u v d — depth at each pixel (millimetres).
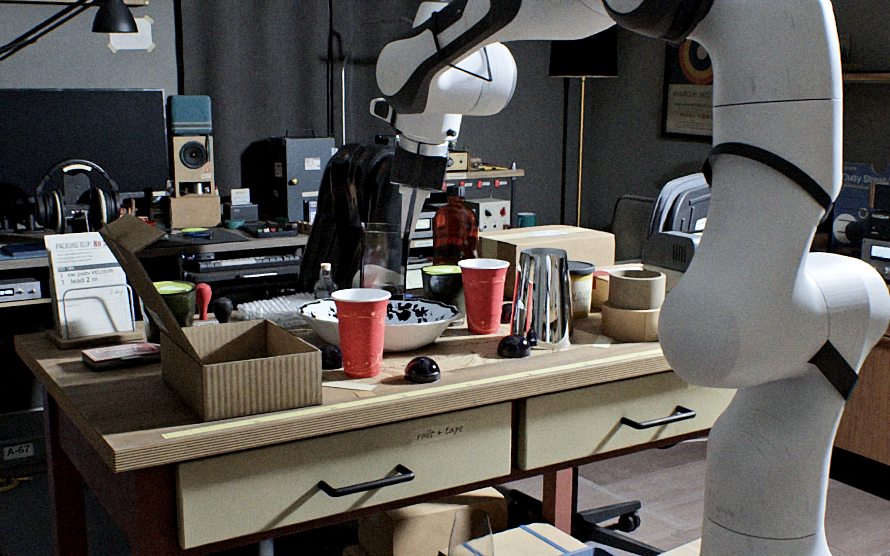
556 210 4817
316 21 3972
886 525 2997
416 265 3824
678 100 4334
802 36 874
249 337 1425
